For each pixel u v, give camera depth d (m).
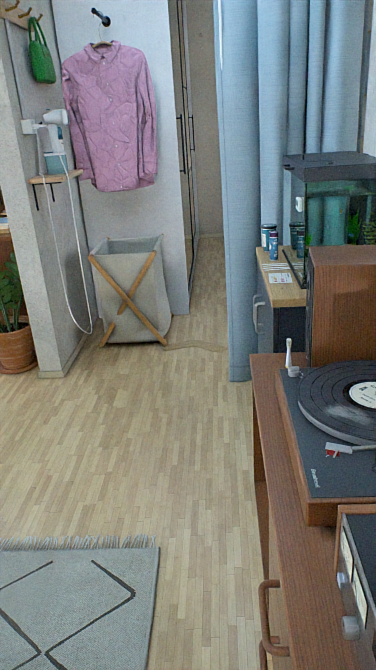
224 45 1.896
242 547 1.538
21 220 2.336
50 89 2.660
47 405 2.407
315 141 1.931
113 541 1.595
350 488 0.756
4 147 2.206
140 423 2.208
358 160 1.410
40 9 2.555
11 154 2.216
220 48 1.899
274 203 2.015
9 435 2.192
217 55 1.913
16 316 2.700
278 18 1.760
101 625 1.323
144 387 2.504
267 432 1.030
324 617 0.647
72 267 2.922
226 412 2.242
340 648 0.609
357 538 0.604
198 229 5.435
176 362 2.737
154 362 2.755
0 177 2.260
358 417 0.887
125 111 2.709
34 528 1.671
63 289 2.740
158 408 2.313
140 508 1.723
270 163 1.963
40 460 2.011
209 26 4.687
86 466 1.956
